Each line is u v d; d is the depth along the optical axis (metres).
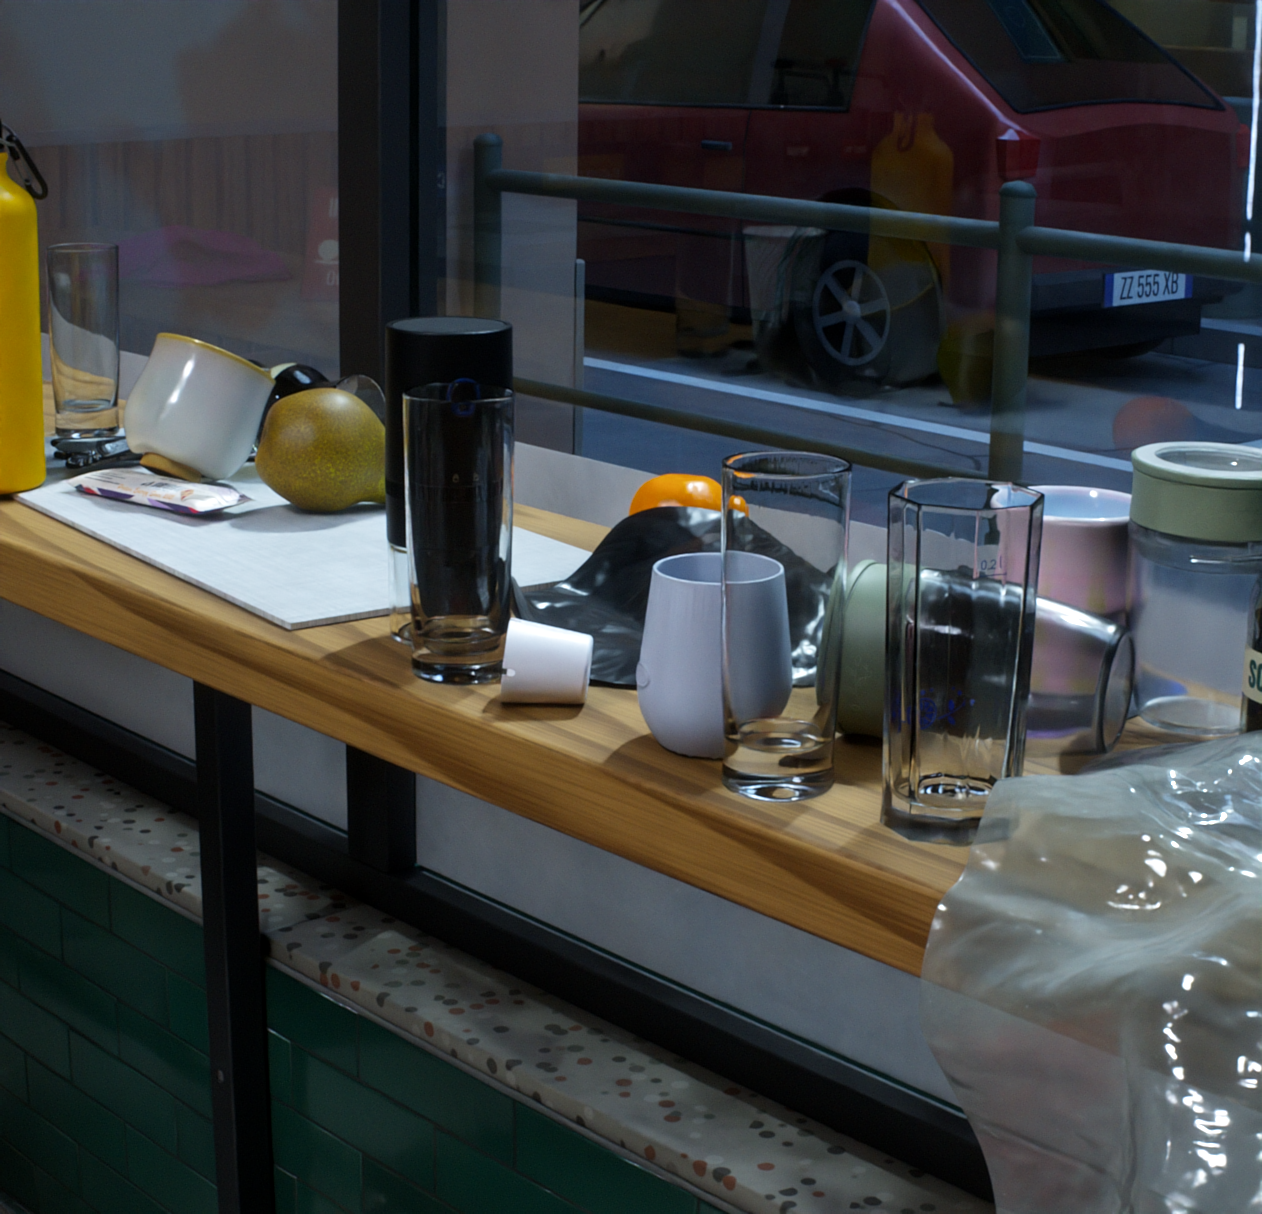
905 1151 1.633
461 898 2.004
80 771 2.409
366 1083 1.913
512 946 1.934
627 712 1.119
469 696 1.139
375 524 1.474
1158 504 1.071
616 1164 1.681
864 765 1.048
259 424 1.567
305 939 1.999
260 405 1.557
